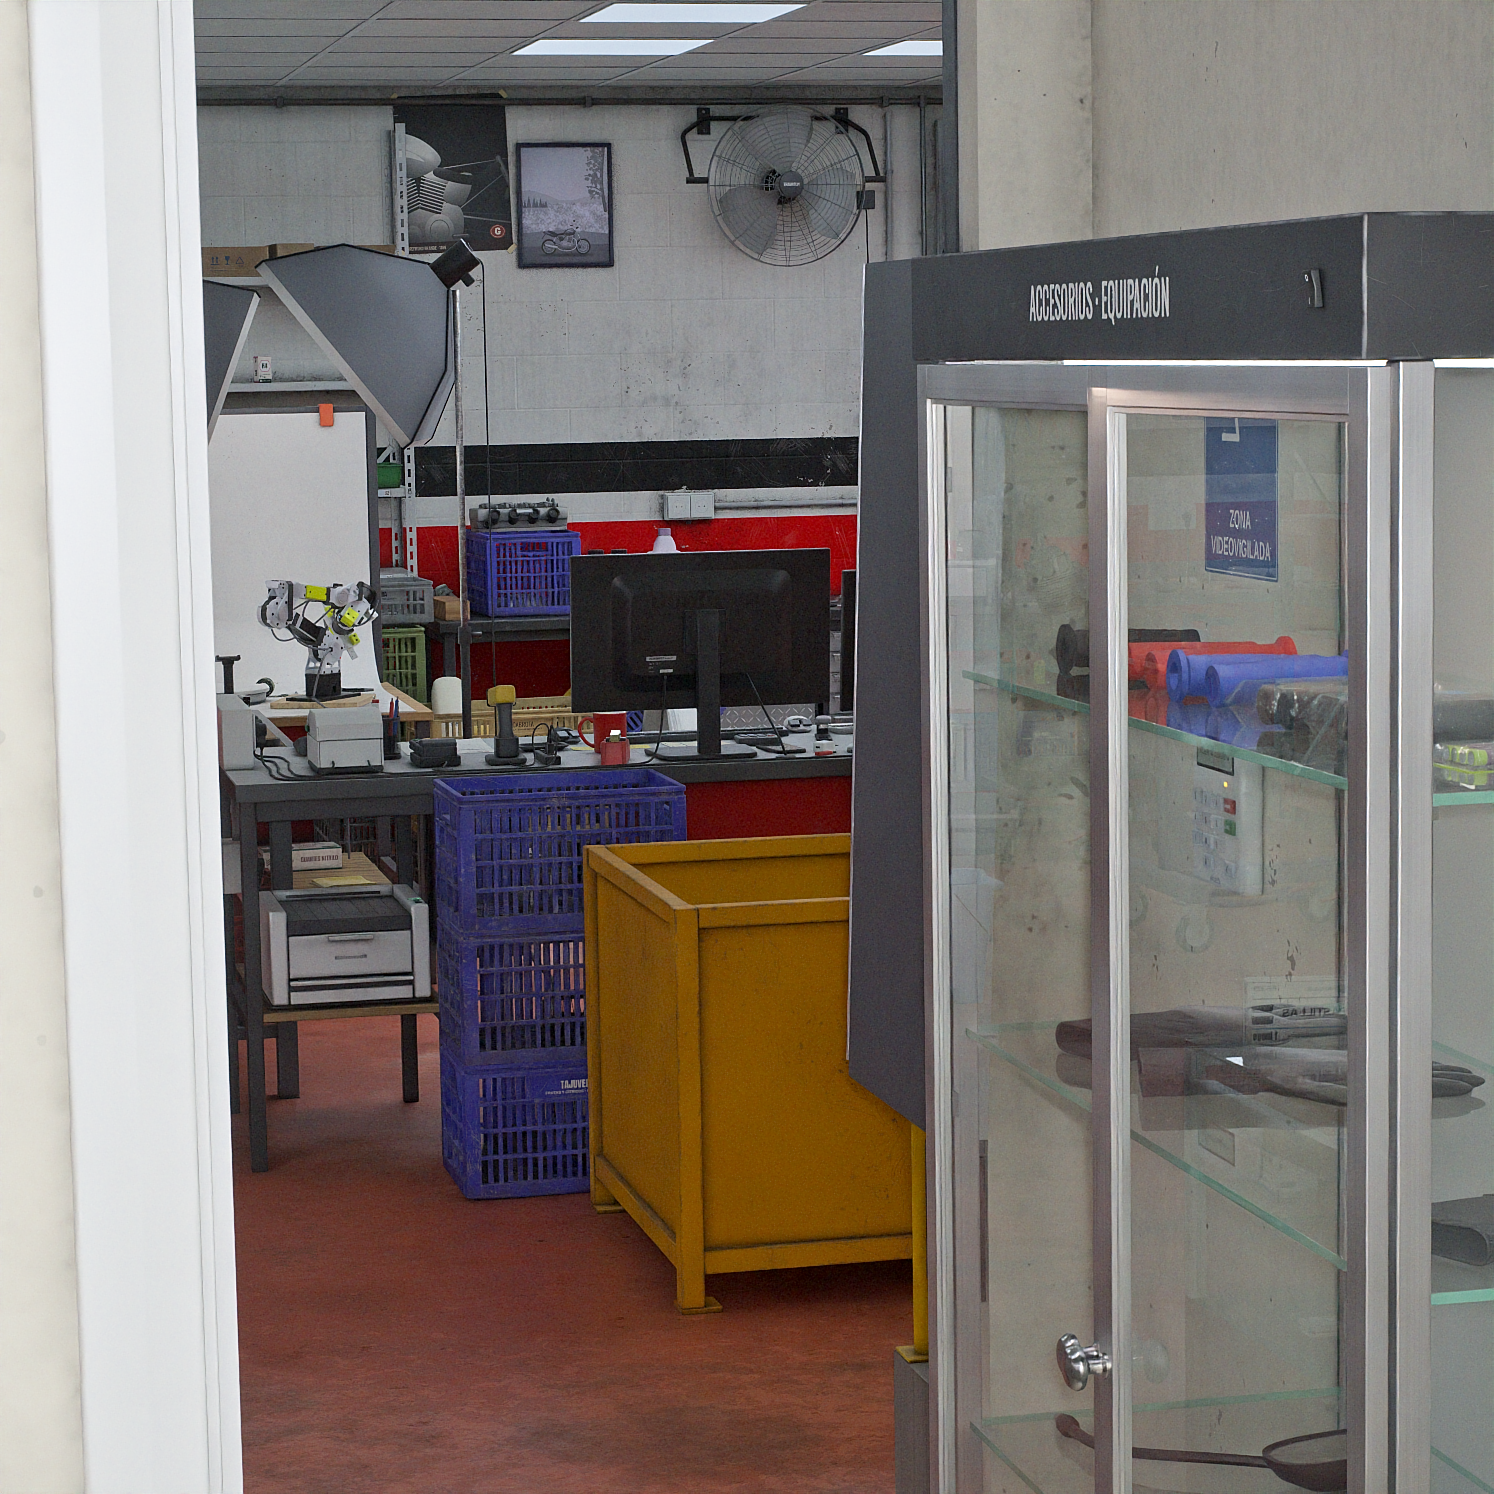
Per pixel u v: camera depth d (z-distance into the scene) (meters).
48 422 1.437
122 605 1.451
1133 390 2.606
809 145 13.804
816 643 8.454
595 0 10.241
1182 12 3.678
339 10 10.417
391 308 10.356
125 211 1.437
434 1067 9.292
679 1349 6.641
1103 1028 2.728
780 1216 6.916
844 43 11.867
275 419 11.166
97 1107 1.470
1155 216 3.781
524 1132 7.949
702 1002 6.836
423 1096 8.933
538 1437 6.119
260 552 11.199
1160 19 3.742
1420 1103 2.267
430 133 13.465
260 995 8.094
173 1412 1.492
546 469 13.701
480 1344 6.697
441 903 7.994
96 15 1.425
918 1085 4.055
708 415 13.824
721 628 8.349
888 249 13.896
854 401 13.951
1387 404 2.215
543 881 7.782
